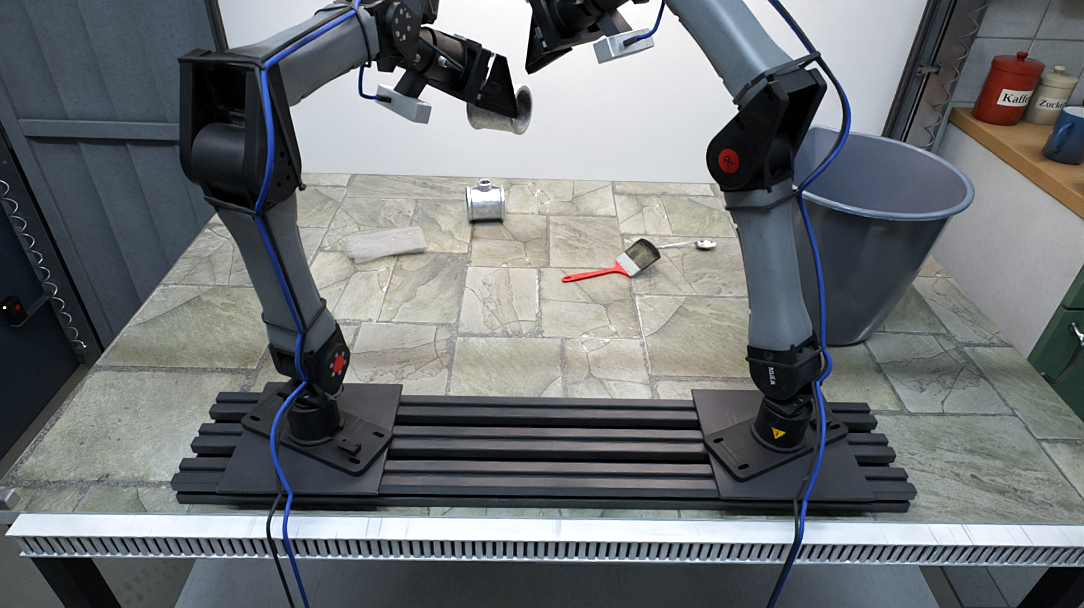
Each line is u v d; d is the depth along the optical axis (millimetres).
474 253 1312
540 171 1580
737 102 706
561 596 1293
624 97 1479
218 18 1356
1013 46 1574
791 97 715
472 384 1011
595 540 804
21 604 1483
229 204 622
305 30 613
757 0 1365
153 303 1146
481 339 1098
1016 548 828
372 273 1243
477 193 1373
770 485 817
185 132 604
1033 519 847
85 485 839
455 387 1005
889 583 1340
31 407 1907
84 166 1701
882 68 1449
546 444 866
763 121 675
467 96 886
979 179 1548
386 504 825
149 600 1500
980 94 1568
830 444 875
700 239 1387
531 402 927
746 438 865
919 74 1563
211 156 601
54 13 1488
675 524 826
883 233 939
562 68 1440
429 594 1287
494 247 1333
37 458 870
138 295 1924
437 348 1076
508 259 1299
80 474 852
